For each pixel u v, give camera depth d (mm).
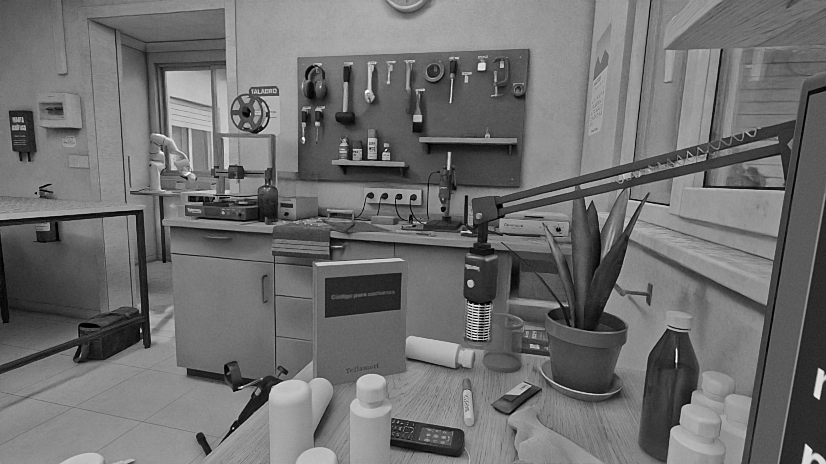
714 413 429
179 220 1997
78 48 2727
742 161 384
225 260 2006
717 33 266
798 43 279
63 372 2220
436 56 2155
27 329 2781
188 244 2046
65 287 3028
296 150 2447
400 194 2281
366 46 2267
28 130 2870
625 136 1374
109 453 1604
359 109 2291
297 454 443
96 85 2759
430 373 813
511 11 2069
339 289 731
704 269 592
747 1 220
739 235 660
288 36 2367
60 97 2695
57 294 3056
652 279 965
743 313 592
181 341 2134
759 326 553
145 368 2295
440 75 2114
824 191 140
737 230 667
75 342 2125
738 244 661
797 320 149
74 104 2742
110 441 1675
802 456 142
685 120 846
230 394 2058
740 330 597
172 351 2521
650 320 960
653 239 806
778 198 536
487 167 2166
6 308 2873
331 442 593
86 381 2135
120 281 3025
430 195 2288
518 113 2095
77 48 2729
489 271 621
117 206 2296
